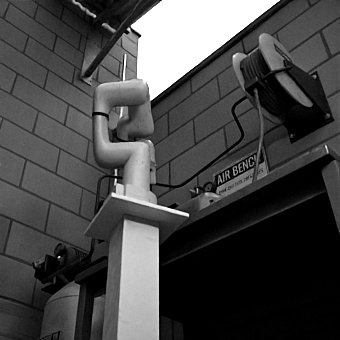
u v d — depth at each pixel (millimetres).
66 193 2667
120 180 2877
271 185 1110
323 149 1028
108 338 1015
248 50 2462
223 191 2099
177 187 2304
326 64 1975
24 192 2464
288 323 1555
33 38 3160
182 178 2391
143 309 1030
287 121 1943
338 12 2065
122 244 1112
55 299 1848
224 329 1747
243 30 2552
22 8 3237
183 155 2480
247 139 2141
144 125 1512
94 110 1398
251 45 2462
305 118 1912
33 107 2830
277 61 1759
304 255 1376
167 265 1457
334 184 993
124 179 1294
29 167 2572
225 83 2486
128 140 1555
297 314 1546
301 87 1786
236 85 2401
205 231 1287
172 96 2863
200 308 1722
